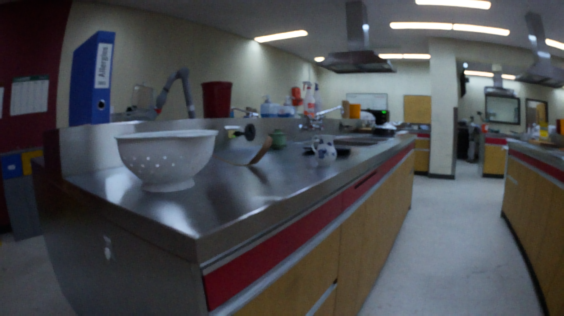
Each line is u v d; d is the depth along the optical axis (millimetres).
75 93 819
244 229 423
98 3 2632
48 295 1143
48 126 2361
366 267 1319
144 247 411
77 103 810
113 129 811
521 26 2835
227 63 5141
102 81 764
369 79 7909
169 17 3798
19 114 1932
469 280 1585
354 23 3576
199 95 4622
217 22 4427
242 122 1418
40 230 1987
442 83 4771
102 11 2734
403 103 7512
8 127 1791
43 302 1042
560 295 710
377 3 3503
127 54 3281
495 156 4769
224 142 1314
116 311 578
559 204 1066
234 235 402
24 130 2032
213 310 418
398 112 7637
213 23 4460
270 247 532
